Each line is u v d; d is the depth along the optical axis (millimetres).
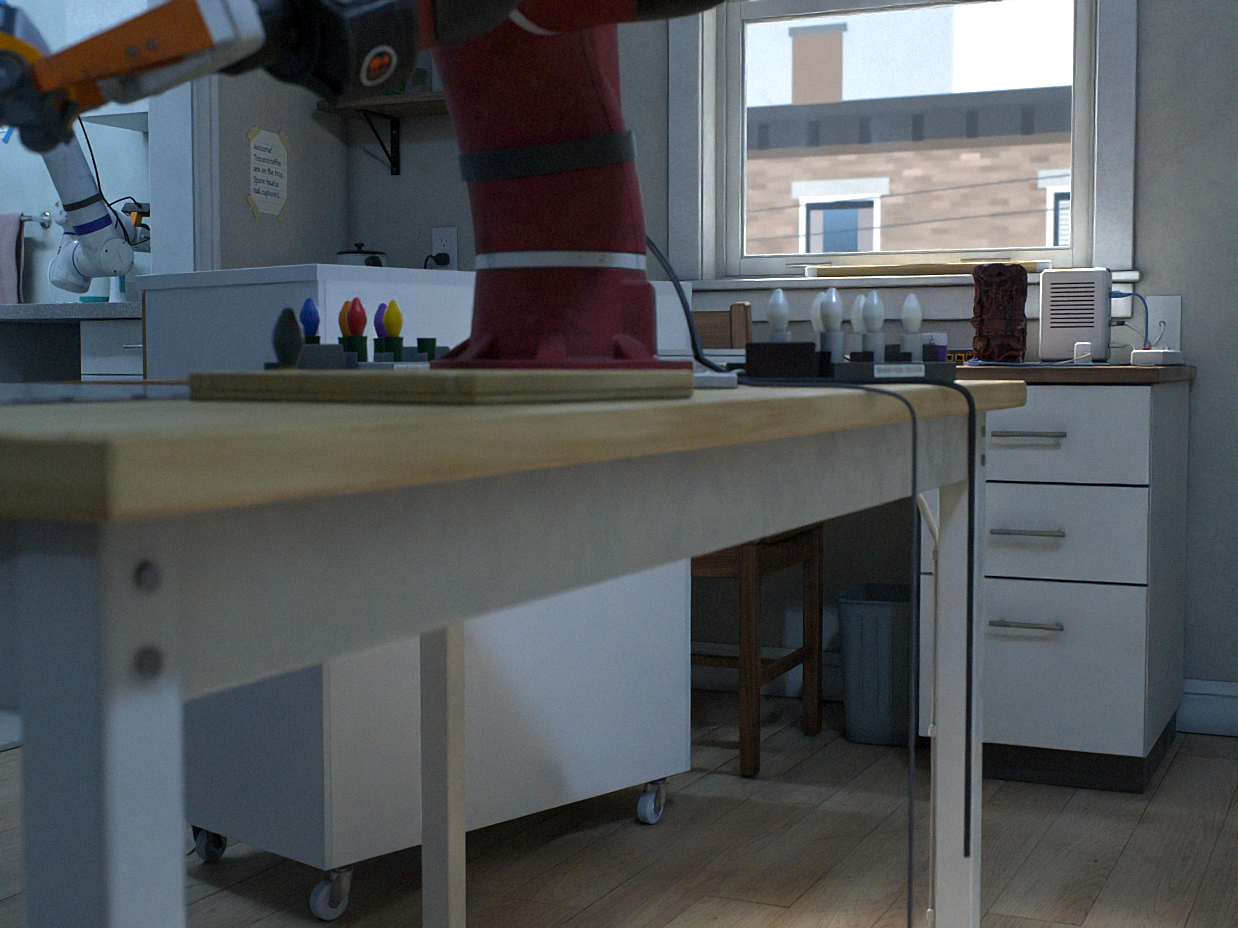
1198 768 3111
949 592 1745
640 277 1299
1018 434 2879
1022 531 2886
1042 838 2653
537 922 2258
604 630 2605
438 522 770
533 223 1259
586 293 1261
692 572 3057
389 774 2300
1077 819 2762
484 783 2432
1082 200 3523
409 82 3923
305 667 2236
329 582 692
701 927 2240
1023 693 2937
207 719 2405
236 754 2358
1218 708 3370
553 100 1257
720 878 2451
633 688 2660
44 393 932
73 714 564
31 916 577
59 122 795
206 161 3675
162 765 585
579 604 2562
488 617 2424
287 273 2221
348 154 4184
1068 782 2972
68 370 4952
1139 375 2820
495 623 2435
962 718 1747
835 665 3710
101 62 773
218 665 627
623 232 1278
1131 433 2835
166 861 588
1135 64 3367
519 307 1263
